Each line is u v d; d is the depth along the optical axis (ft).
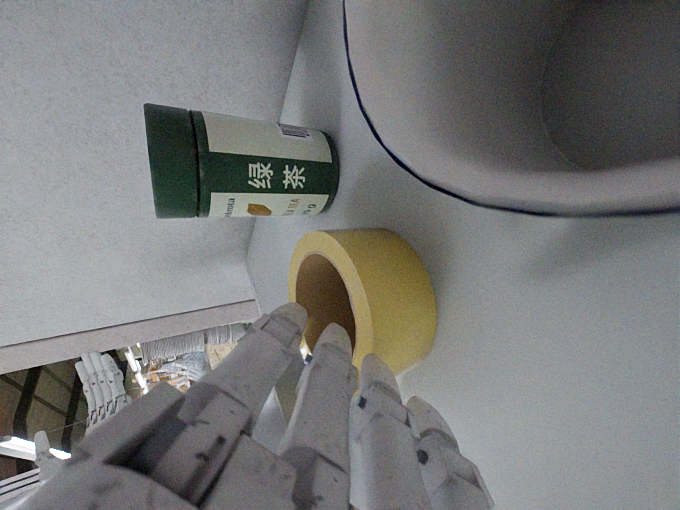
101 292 1.410
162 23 0.715
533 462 0.401
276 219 1.176
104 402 1.191
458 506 0.194
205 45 0.790
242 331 3.783
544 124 0.339
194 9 0.719
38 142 0.804
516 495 0.427
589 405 0.339
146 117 0.518
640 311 0.293
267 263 1.335
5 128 0.746
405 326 0.476
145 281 1.483
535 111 0.335
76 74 0.722
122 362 81.864
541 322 0.376
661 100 0.257
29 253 1.071
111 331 1.695
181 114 0.560
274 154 0.638
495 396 0.441
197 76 0.843
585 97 0.303
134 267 1.368
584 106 0.305
